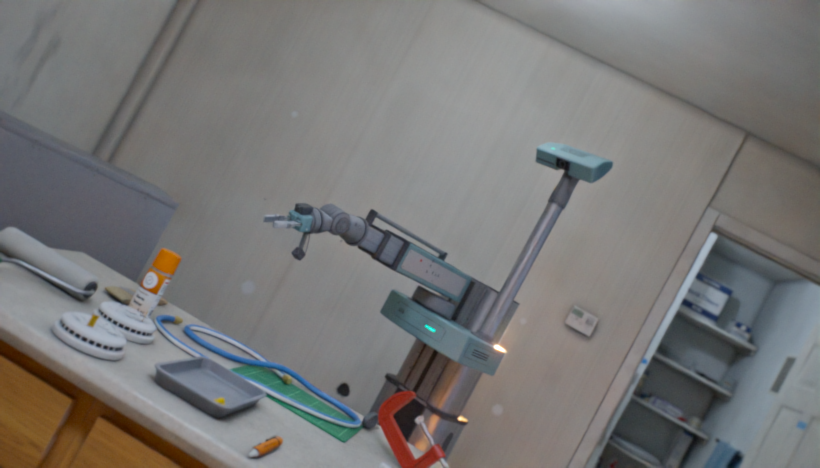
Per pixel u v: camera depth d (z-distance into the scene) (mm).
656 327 3381
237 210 3647
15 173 2494
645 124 3458
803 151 3285
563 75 3519
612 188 3451
